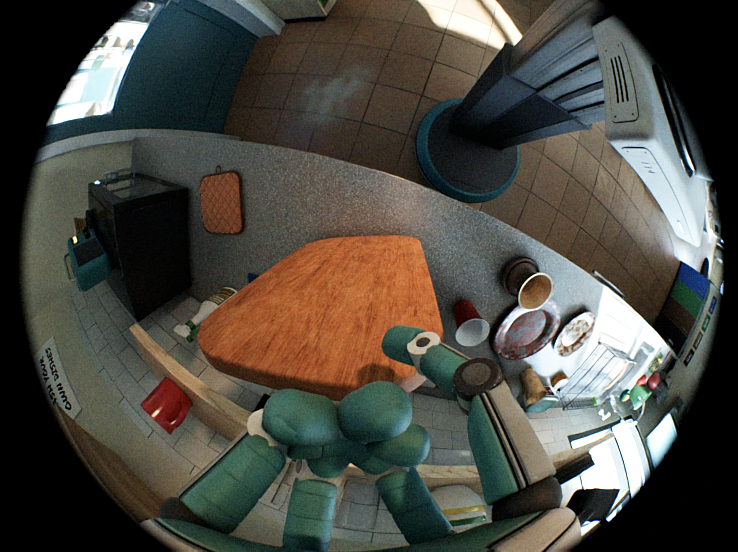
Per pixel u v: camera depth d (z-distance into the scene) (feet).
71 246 0.587
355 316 0.627
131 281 1.184
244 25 2.227
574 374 1.861
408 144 3.874
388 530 0.720
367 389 0.191
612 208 3.216
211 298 1.819
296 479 0.177
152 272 1.464
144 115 1.759
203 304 1.730
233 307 0.702
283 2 1.853
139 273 1.282
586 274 1.398
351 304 0.695
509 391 0.171
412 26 2.678
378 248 1.280
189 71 2.089
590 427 1.617
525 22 1.819
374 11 2.563
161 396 0.680
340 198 1.553
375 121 3.782
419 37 2.801
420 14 2.466
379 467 0.191
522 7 1.508
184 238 1.847
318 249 1.366
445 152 3.093
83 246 0.736
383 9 2.509
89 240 0.836
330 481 0.185
